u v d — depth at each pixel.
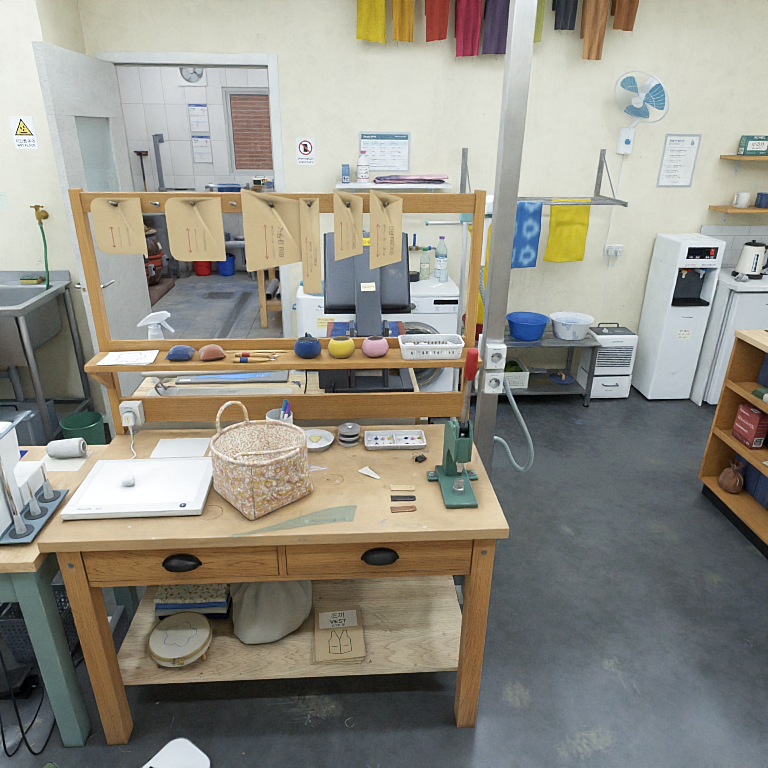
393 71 3.514
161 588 2.011
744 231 4.026
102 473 1.695
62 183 2.784
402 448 1.880
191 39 3.386
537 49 3.512
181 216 1.665
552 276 4.085
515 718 1.888
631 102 3.512
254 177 7.273
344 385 2.057
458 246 3.962
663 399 4.153
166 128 7.027
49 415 3.373
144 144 7.084
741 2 3.476
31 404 3.328
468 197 1.717
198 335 5.338
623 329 4.065
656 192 3.895
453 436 1.569
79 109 2.929
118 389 1.907
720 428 2.934
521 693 1.972
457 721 1.846
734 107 3.710
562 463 3.340
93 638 1.616
